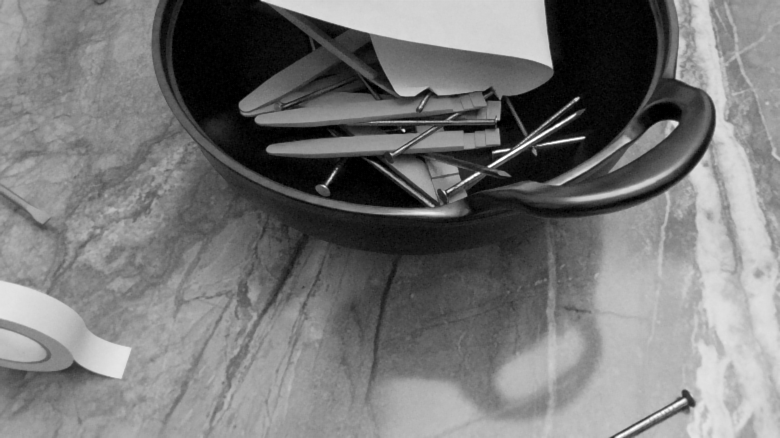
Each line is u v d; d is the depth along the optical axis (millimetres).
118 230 396
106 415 336
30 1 509
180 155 425
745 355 344
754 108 433
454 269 375
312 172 405
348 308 364
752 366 341
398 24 374
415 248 322
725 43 465
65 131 438
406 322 359
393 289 370
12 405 341
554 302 363
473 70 419
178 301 369
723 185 401
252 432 330
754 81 445
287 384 342
